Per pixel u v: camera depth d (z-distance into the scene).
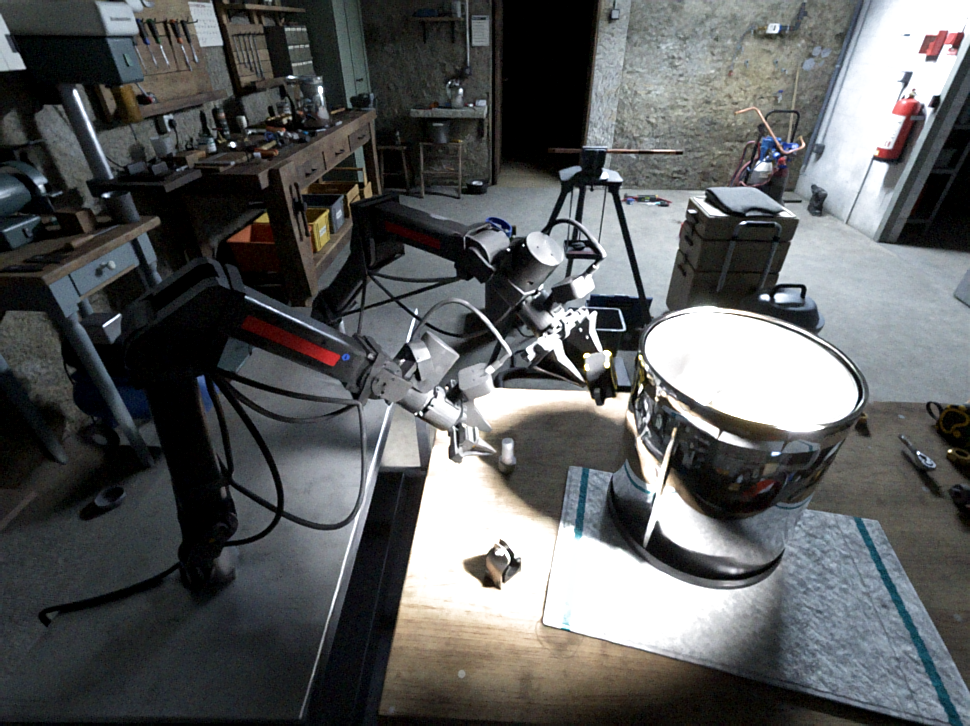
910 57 3.658
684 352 0.751
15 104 1.771
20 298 1.493
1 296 1.493
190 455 0.549
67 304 1.508
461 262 0.746
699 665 0.593
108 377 1.676
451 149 5.067
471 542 0.734
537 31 8.642
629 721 0.546
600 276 3.379
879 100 3.961
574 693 0.568
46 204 1.638
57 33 1.658
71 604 0.625
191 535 0.593
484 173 5.198
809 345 0.659
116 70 1.730
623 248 3.809
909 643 0.611
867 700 0.559
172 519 0.742
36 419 1.785
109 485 1.828
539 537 0.742
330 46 3.853
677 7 4.309
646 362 0.601
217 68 2.963
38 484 1.830
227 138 2.898
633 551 0.716
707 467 0.566
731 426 0.522
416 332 0.722
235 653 0.584
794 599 0.657
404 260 3.595
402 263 3.549
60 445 1.886
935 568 0.702
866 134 4.091
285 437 0.891
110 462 1.924
